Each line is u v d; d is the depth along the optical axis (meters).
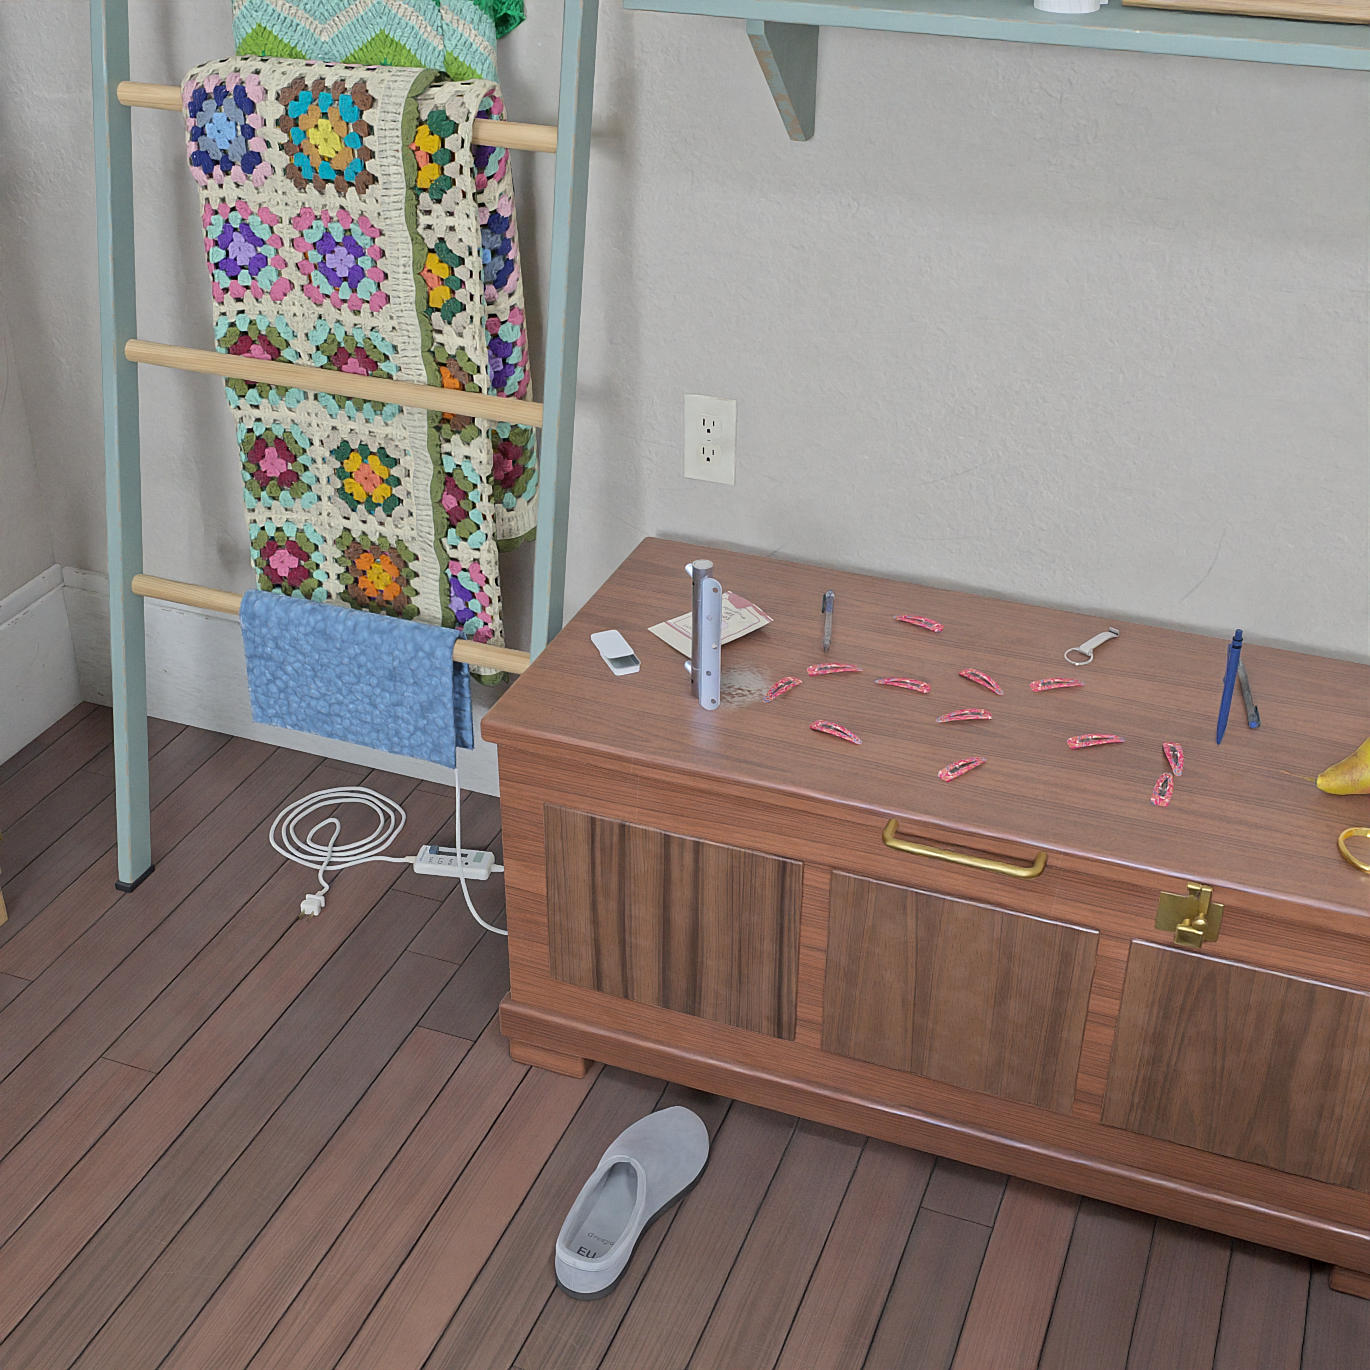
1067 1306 1.898
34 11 2.337
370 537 2.287
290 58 2.131
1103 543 2.162
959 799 1.818
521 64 2.132
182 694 2.822
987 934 1.848
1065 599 2.217
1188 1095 1.856
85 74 2.356
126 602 2.350
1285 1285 1.924
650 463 2.335
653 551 2.281
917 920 1.872
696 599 1.916
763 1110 2.140
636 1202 1.937
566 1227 1.915
